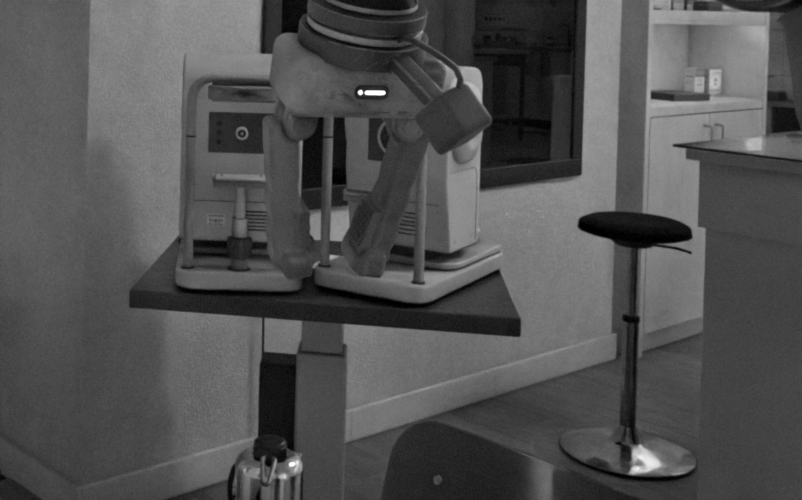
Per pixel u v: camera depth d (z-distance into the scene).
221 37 3.060
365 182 2.418
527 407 3.728
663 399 3.839
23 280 3.046
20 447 3.050
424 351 3.615
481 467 1.277
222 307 2.268
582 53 4.076
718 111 4.610
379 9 0.640
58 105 2.913
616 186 4.359
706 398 2.676
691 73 4.854
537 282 3.977
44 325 2.957
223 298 2.268
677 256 4.438
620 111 4.349
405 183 0.642
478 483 1.274
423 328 2.198
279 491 0.728
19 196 3.067
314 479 2.500
